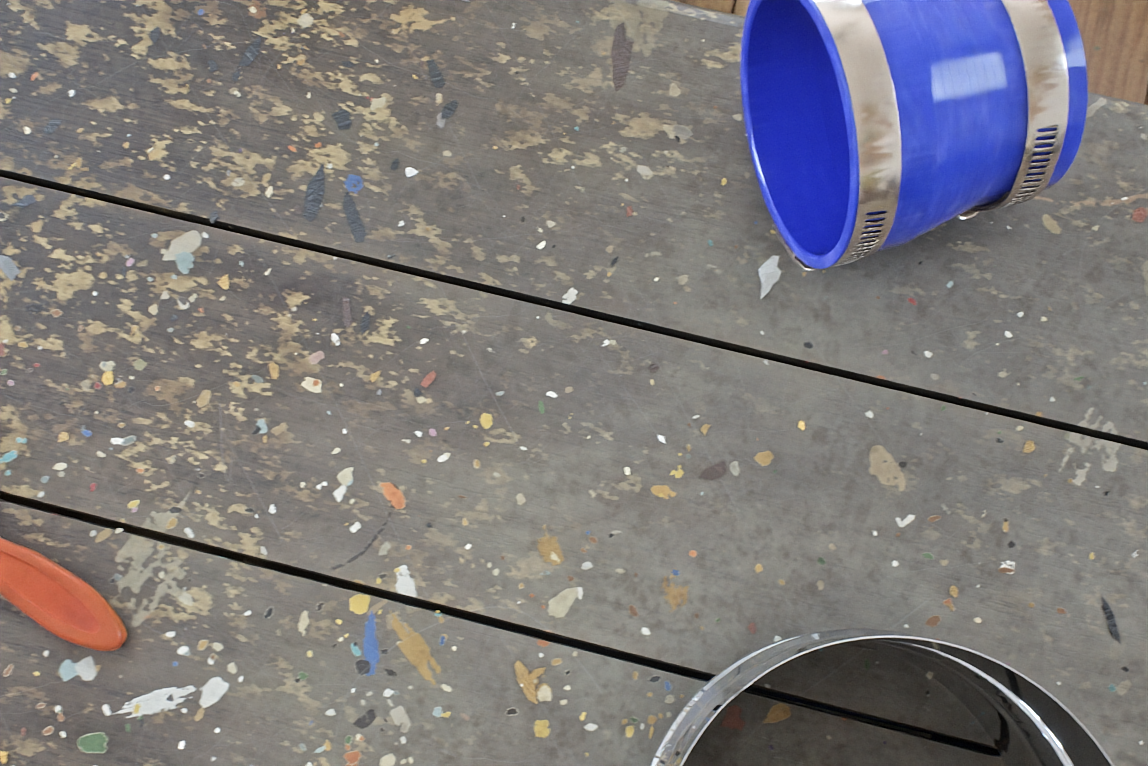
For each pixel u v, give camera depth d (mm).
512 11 501
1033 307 471
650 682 445
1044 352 468
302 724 444
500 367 470
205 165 490
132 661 449
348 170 488
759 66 457
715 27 498
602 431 464
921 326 471
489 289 481
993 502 456
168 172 489
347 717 444
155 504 462
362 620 451
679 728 379
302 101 495
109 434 468
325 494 461
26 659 450
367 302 477
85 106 496
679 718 403
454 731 442
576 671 446
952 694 442
